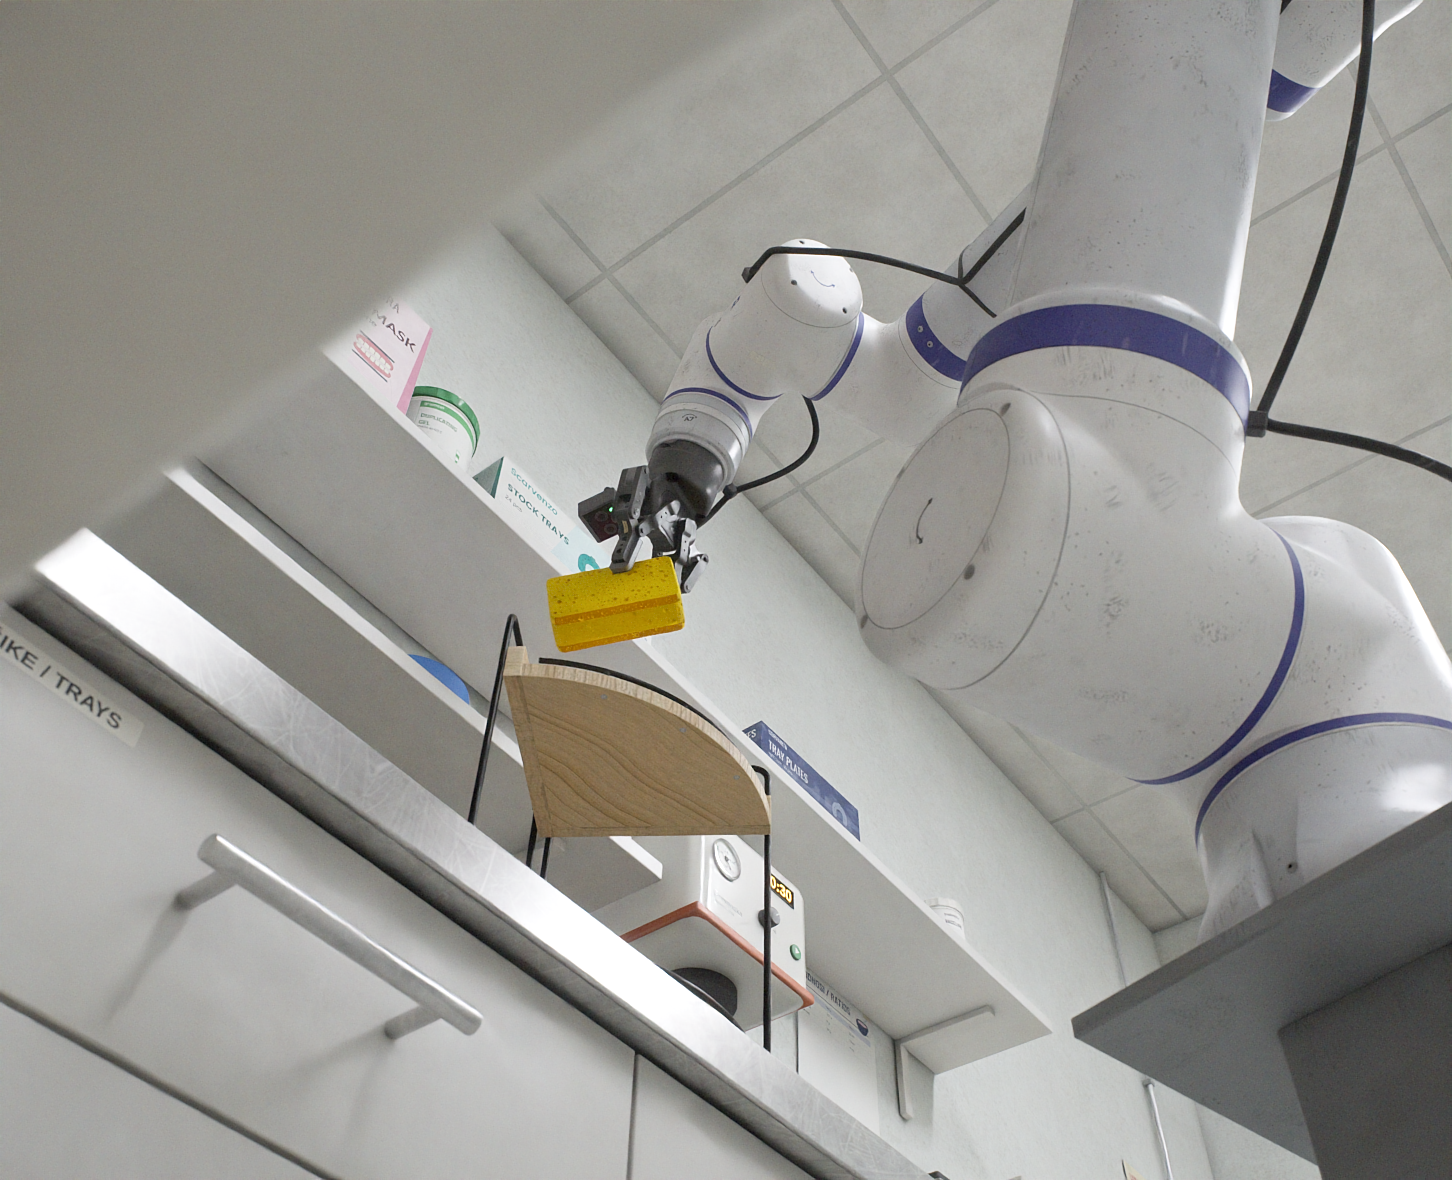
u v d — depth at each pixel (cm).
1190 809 78.9
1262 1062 70.5
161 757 62.2
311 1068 61.0
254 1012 59.9
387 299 8.2
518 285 255.8
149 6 7.1
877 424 147.0
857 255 133.0
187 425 8.7
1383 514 294.4
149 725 62.5
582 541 187.3
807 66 238.7
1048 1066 286.6
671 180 252.3
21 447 8.9
